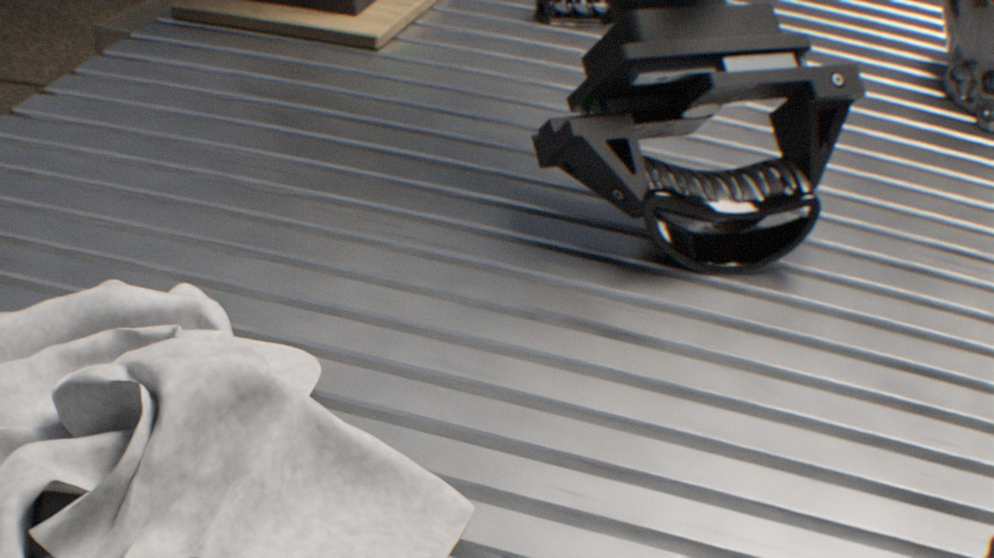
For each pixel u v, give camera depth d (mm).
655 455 604
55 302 652
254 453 559
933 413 634
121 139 851
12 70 3022
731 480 590
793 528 565
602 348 670
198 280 724
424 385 645
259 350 665
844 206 795
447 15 1025
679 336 679
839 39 1024
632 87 738
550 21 1014
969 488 585
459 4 1045
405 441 612
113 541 546
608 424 630
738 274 728
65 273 724
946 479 590
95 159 829
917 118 906
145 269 734
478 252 742
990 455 603
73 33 3194
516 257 738
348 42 969
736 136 867
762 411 634
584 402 635
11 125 869
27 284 723
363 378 650
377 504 571
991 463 599
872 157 857
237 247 748
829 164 840
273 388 567
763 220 777
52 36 3182
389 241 752
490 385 647
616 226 770
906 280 728
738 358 665
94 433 581
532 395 640
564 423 622
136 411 577
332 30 969
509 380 649
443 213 776
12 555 520
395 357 663
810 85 715
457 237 754
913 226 778
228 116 876
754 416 637
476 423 622
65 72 3007
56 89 914
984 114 894
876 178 830
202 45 975
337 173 823
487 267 736
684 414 628
